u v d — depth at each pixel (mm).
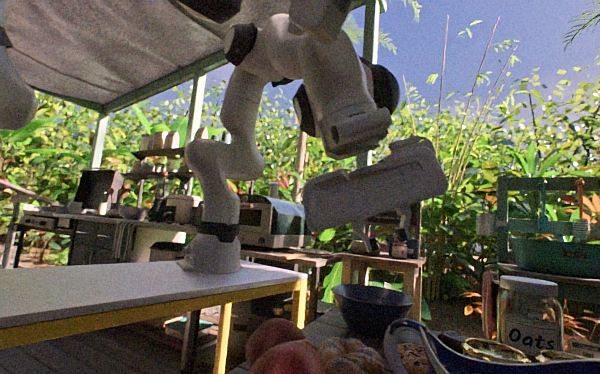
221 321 1084
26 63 2956
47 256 5880
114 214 2649
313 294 1454
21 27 2517
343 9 321
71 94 3547
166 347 2121
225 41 738
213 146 829
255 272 866
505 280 437
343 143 361
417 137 407
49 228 2826
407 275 1408
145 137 3050
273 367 220
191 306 599
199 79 3050
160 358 1953
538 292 405
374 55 2157
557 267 1174
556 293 407
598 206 3710
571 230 1425
